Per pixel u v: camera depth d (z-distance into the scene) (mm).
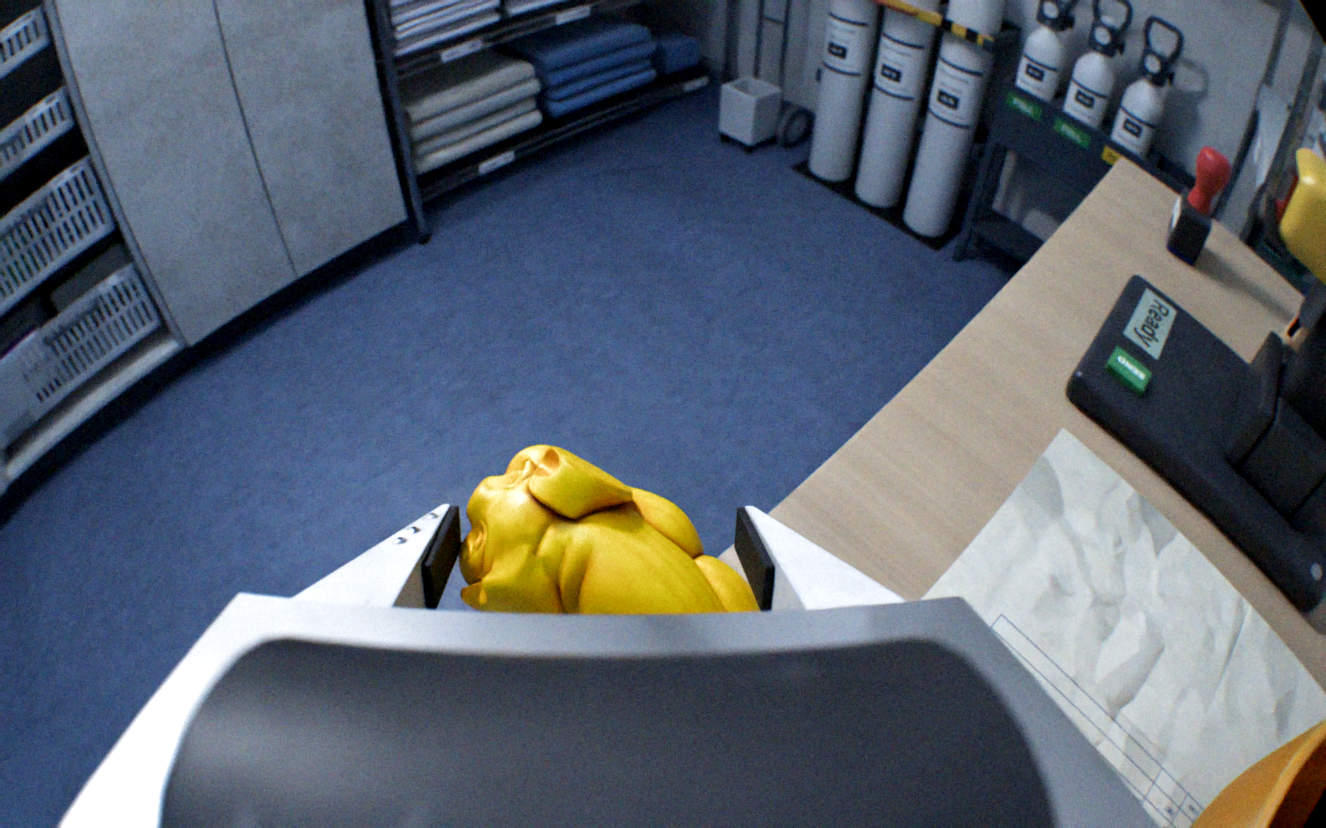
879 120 1716
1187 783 185
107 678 992
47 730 884
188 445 1368
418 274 1719
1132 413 288
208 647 63
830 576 128
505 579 144
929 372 328
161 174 1129
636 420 1419
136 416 1422
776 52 2057
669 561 148
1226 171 347
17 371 1091
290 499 1287
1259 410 237
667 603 140
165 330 1446
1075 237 414
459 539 163
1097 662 228
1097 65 1152
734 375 1496
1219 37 940
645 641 74
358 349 1551
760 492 1310
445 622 75
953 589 254
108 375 1353
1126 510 273
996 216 1698
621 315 1612
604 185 1966
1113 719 211
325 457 1354
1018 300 366
